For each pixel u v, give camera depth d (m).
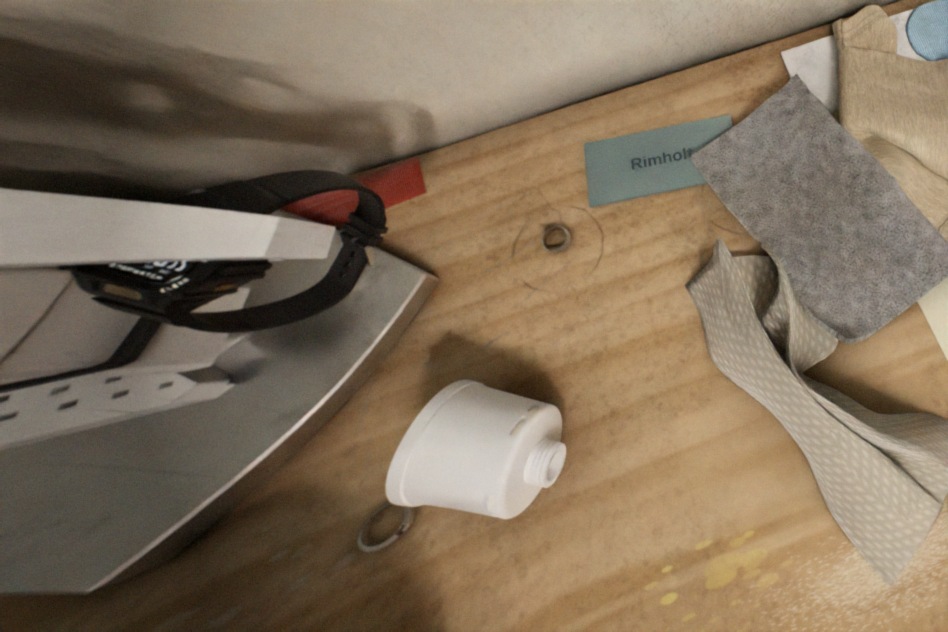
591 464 0.388
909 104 0.440
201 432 0.391
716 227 0.447
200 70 0.379
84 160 0.429
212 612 0.377
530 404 0.357
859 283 0.421
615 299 0.429
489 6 0.381
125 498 0.382
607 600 0.360
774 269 0.427
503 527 0.376
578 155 0.473
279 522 0.387
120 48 0.365
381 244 0.451
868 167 0.416
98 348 0.344
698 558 0.366
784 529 0.371
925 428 0.364
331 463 0.396
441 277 0.439
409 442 0.327
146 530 0.376
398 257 0.446
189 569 0.385
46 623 0.385
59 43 0.363
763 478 0.382
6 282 0.330
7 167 0.429
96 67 0.376
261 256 0.240
